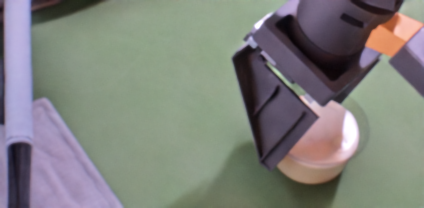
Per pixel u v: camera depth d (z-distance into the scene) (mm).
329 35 850
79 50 990
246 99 882
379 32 845
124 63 989
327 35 850
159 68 992
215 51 1017
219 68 1004
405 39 835
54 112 938
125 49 1000
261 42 854
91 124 937
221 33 1033
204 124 958
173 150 933
